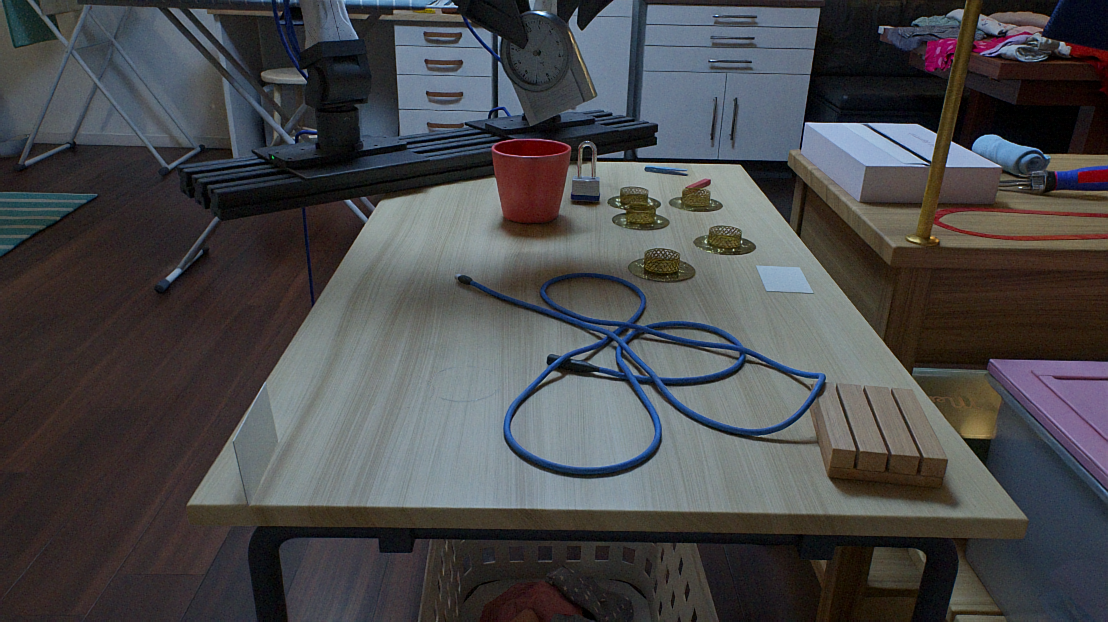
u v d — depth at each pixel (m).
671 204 1.252
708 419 0.692
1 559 1.583
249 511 0.586
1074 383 0.917
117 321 2.514
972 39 0.910
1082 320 1.053
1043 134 3.766
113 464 1.860
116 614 1.464
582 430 0.682
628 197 1.273
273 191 1.159
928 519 0.593
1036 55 2.582
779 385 0.759
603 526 0.593
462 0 0.975
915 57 3.389
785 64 3.905
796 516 0.591
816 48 4.104
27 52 4.251
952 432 0.694
